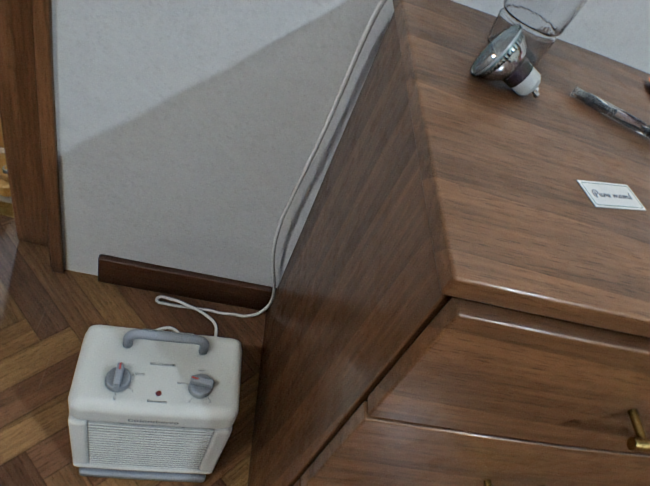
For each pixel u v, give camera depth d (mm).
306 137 806
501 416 448
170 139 811
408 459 523
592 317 355
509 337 357
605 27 676
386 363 425
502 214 383
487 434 485
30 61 760
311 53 706
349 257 594
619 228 421
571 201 424
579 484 582
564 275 360
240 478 899
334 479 567
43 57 698
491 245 356
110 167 854
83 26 680
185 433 741
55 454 831
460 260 336
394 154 520
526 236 375
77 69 725
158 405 683
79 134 806
